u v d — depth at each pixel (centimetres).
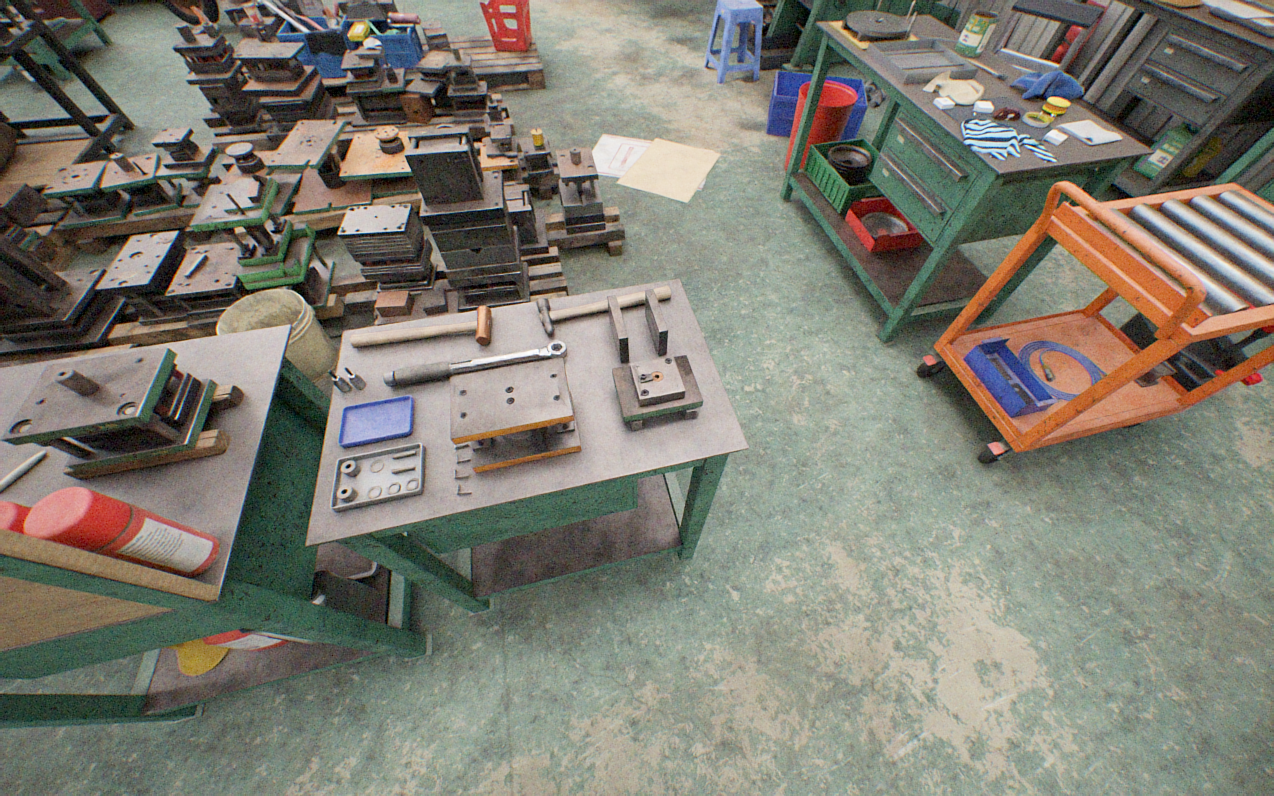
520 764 122.1
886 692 133.3
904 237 217.4
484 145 252.5
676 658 136.9
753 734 126.9
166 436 72.5
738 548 156.0
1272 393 199.5
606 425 90.0
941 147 160.6
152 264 179.5
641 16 447.8
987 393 168.7
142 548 58.4
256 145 276.4
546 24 429.7
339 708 128.1
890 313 202.2
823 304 224.6
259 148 278.0
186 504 72.9
